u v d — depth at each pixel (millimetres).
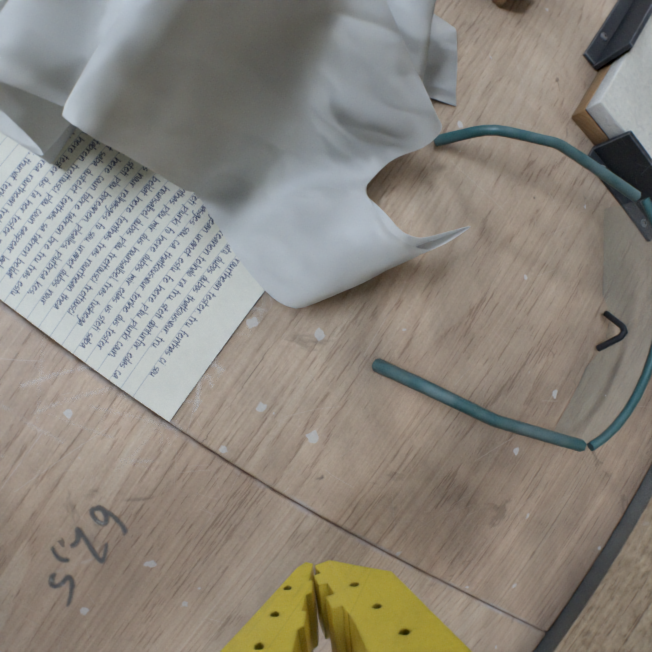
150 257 175
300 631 71
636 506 266
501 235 220
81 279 168
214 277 183
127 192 171
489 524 231
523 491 236
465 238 214
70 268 167
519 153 221
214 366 187
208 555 191
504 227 220
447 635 62
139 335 176
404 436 212
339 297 199
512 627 245
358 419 205
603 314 238
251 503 195
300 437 199
